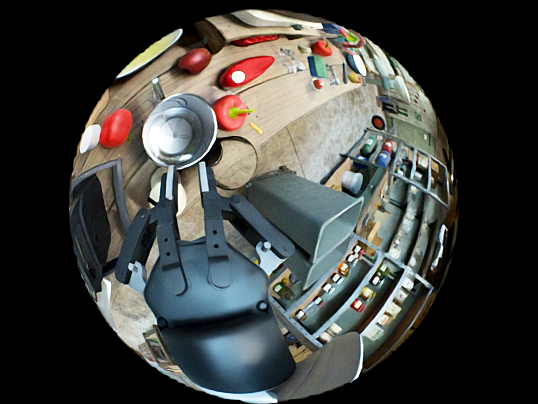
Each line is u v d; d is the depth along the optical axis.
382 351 0.490
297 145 1.573
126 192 0.259
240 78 0.263
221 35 0.135
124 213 0.213
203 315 0.067
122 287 0.924
